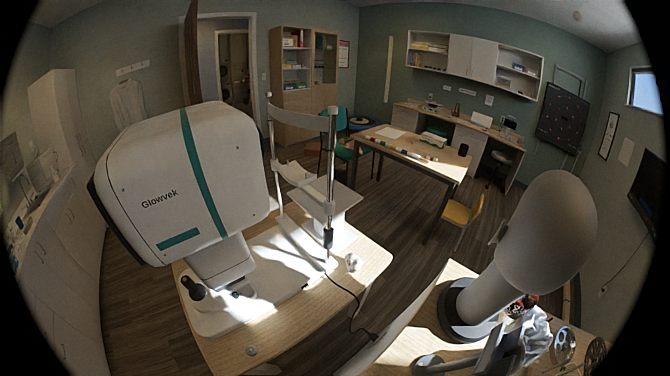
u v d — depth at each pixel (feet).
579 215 0.253
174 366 1.418
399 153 4.631
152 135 0.573
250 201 0.928
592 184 2.752
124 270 2.843
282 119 1.265
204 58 9.548
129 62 4.105
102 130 4.096
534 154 6.150
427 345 0.745
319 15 9.304
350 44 11.839
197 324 1.039
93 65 2.759
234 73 19.196
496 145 7.875
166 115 0.867
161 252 0.629
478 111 8.145
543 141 5.637
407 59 9.341
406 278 3.987
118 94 4.190
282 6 7.680
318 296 1.612
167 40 4.952
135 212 0.505
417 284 3.803
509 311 0.690
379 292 3.712
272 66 8.715
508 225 0.669
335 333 2.875
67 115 2.006
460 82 8.356
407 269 4.216
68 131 2.130
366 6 10.409
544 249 0.342
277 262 1.804
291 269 1.746
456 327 0.758
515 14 4.384
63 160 1.975
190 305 1.181
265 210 1.036
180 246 0.703
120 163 0.439
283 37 7.721
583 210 0.247
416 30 8.915
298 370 2.118
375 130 6.052
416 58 9.102
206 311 1.138
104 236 3.418
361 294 2.460
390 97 12.071
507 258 0.530
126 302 2.103
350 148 6.823
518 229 0.510
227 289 1.311
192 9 3.371
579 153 3.873
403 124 10.080
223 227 0.858
